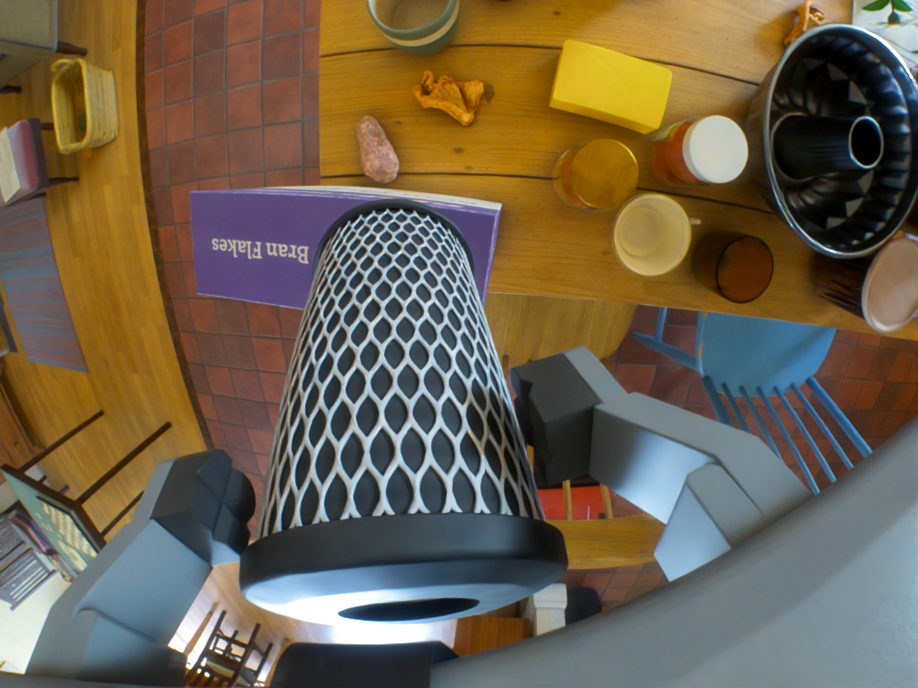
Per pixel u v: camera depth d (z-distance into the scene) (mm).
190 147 1107
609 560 450
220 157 1118
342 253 110
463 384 74
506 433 74
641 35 320
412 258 101
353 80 376
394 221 117
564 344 797
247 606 2549
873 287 292
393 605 74
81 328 1531
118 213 1237
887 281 286
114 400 1714
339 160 419
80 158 1138
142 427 1763
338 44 358
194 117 1058
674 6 298
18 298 1516
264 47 948
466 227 183
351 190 270
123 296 1409
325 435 60
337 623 68
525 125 383
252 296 211
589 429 58
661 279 437
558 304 762
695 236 409
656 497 53
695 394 1302
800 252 392
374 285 89
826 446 1332
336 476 54
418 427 60
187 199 1193
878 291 292
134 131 1084
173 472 58
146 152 1117
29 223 1292
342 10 339
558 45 339
